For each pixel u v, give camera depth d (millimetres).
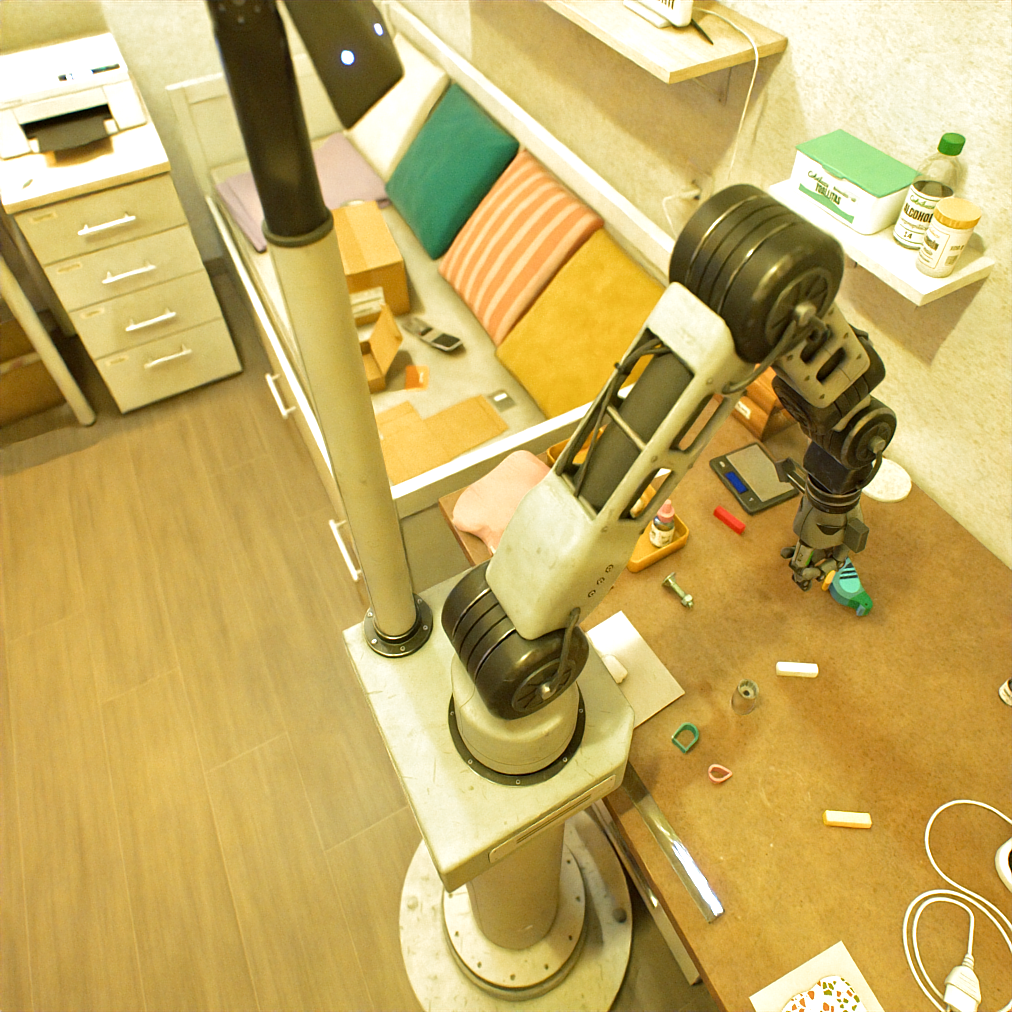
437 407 1856
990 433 1133
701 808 959
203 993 1481
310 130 2790
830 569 900
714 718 1033
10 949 1540
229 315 2851
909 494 1267
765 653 1092
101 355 2331
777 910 884
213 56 2523
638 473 594
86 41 2202
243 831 1671
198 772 1757
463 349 1993
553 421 1458
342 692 1872
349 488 719
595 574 650
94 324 2259
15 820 1702
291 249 530
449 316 2083
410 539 1456
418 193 2257
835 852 922
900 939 862
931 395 1205
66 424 2506
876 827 938
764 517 1246
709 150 1477
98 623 2019
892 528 1224
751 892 897
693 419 604
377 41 429
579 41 1748
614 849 1624
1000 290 1041
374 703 886
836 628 1114
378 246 2021
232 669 1921
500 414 1833
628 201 1765
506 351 1896
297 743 1794
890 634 1105
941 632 1104
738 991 835
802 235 513
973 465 1180
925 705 1035
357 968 1500
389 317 1864
